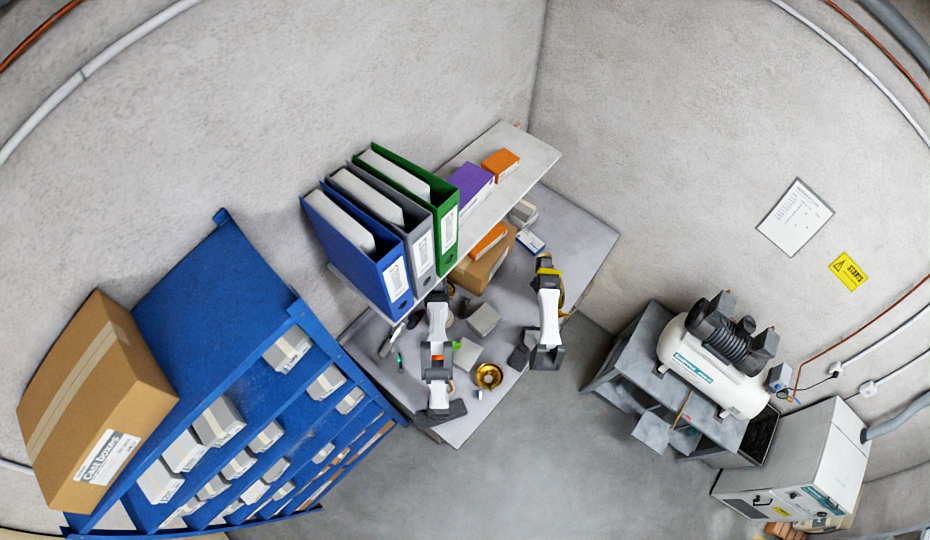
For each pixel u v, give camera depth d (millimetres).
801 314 1123
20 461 358
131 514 537
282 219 878
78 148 376
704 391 1404
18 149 272
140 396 425
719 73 914
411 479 1931
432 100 1074
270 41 575
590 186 1721
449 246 1005
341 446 1350
